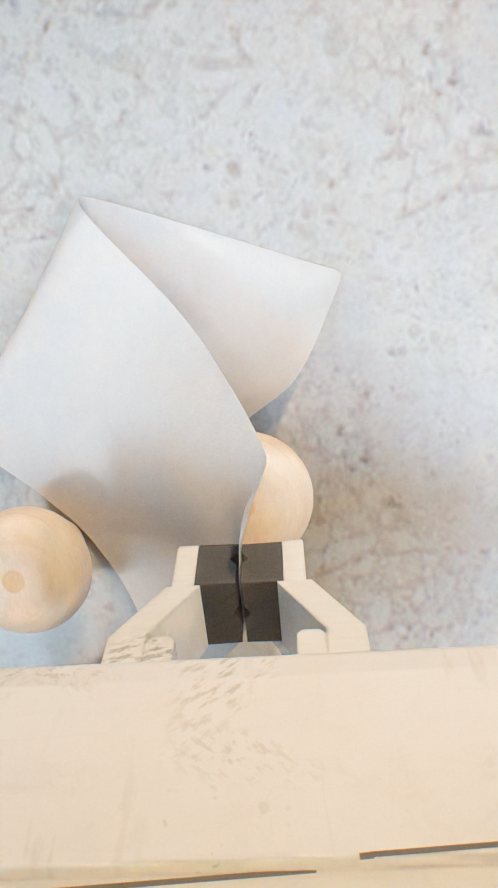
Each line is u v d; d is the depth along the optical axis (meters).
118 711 0.119
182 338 0.198
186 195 0.218
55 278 0.207
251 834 0.098
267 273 0.219
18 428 0.222
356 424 0.224
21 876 0.098
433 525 0.226
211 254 0.219
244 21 0.210
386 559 0.229
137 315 0.203
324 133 0.212
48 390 0.216
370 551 0.229
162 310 0.200
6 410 0.220
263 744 0.111
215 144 0.215
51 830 0.101
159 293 0.200
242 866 0.096
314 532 0.230
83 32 0.214
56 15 0.214
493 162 0.209
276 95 0.212
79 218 0.204
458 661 0.122
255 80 0.212
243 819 0.100
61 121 0.218
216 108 0.214
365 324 0.219
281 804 0.102
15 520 0.202
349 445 0.225
